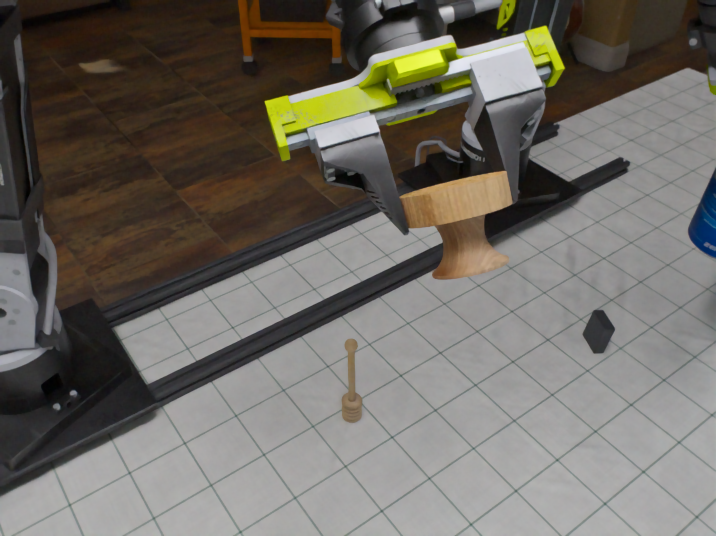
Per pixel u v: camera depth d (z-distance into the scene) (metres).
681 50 3.237
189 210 2.234
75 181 2.361
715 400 0.704
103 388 0.663
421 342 0.764
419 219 0.393
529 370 0.734
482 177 0.406
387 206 0.403
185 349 0.754
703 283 0.842
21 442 0.612
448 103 0.432
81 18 3.514
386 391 0.711
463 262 0.402
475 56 0.419
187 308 0.804
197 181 2.365
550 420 0.684
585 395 0.708
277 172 2.411
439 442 0.663
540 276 0.851
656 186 1.005
